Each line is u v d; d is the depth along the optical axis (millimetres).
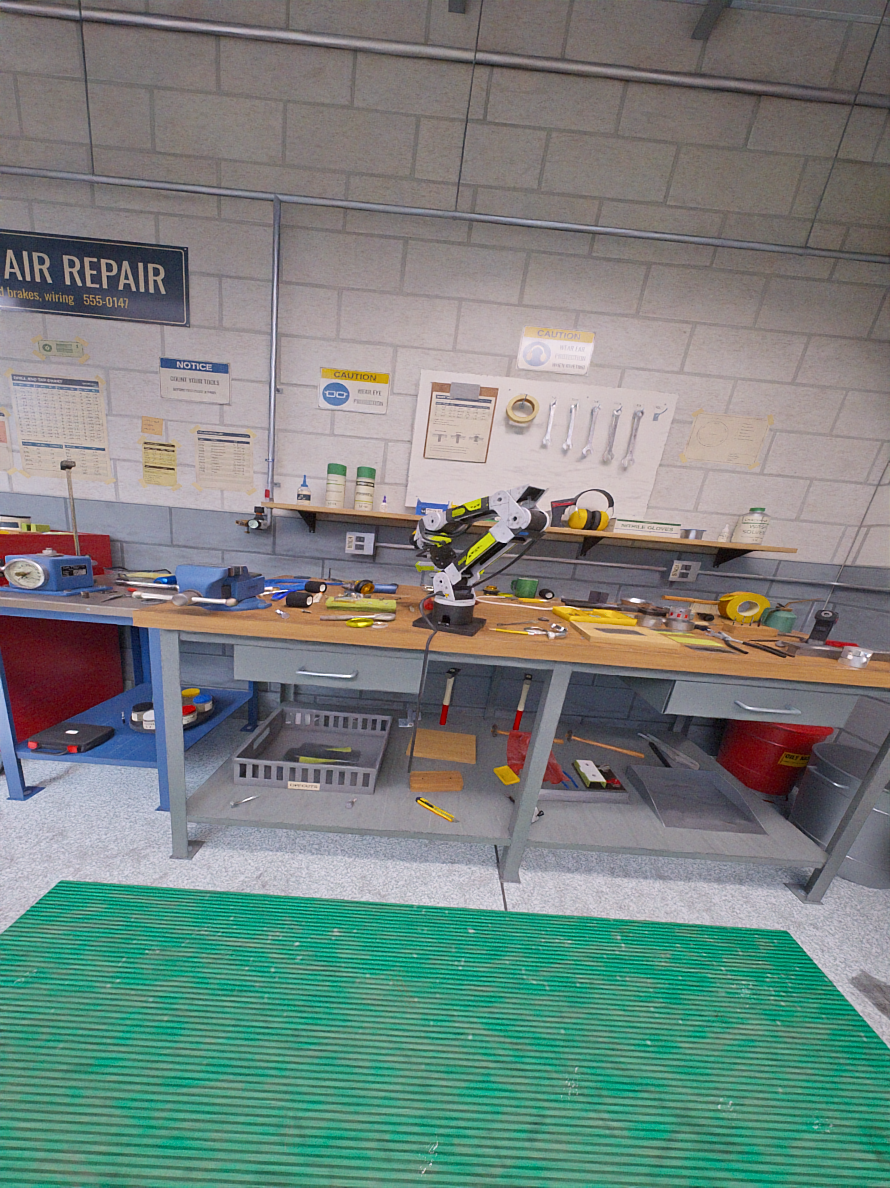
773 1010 713
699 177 1096
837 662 799
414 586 1398
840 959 821
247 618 740
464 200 1114
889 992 764
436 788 1053
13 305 1189
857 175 1093
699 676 791
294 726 1298
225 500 1349
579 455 1274
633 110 1057
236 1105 541
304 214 1125
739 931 860
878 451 1295
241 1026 625
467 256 1151
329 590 1148
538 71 1036
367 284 1172
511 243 1142
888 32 1011
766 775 1315
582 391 1221
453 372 1209
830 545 1381
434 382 1210
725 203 1112
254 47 1026
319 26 1014
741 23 1008
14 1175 469
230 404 1262
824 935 872
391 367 1234
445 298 1182
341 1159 502
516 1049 627
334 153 1086
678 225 1127
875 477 1317
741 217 1121
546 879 955
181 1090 550
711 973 767
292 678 806
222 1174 483
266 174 1100
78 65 1039
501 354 1222
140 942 734
